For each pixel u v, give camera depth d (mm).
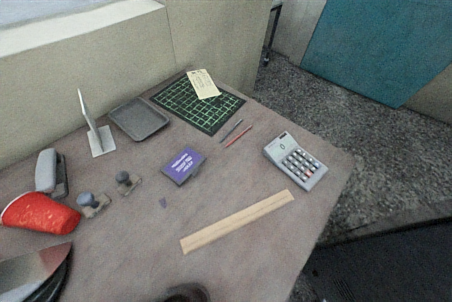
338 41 1800
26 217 399
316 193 520
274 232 459
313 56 2025
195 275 403
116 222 457
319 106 1846
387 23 1531
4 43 439
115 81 621
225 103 705
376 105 1889
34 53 445
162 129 626
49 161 483
